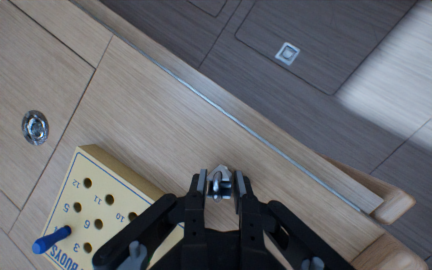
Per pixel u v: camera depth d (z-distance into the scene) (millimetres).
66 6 231
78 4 253
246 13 850
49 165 257
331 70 770
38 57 249
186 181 200
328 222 164
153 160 210
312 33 781
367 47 734
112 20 242
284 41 813
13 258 286
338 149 780
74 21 229
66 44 236
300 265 101
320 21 771
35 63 252
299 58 800
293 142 190
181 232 179
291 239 105
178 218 128
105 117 226
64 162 249
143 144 213
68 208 219
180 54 952
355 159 766
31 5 246
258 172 178
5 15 260
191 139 196
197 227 98
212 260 87
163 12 964
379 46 724
